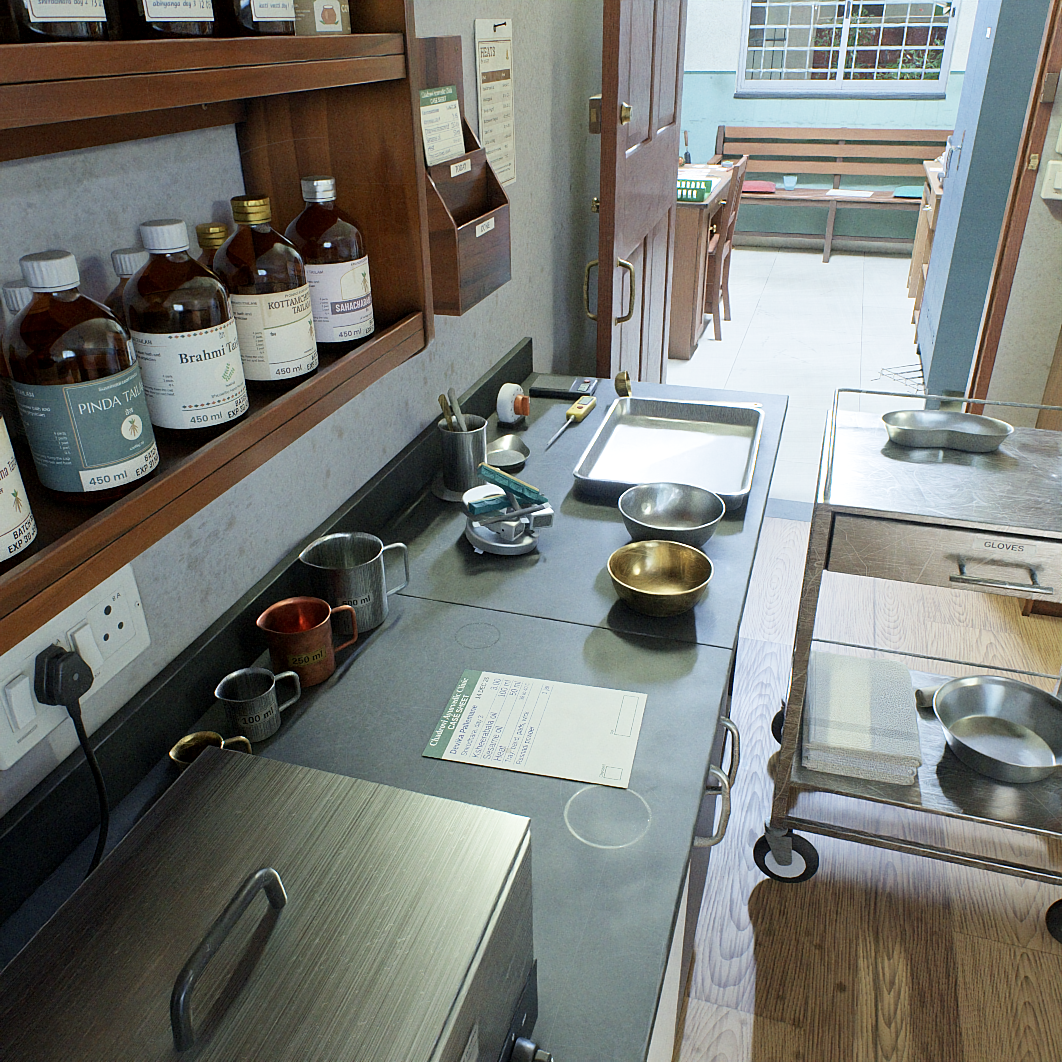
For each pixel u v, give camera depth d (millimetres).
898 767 1697
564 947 754
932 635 2594
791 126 6642
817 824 1771
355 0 867
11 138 689
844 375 4496
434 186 1325
